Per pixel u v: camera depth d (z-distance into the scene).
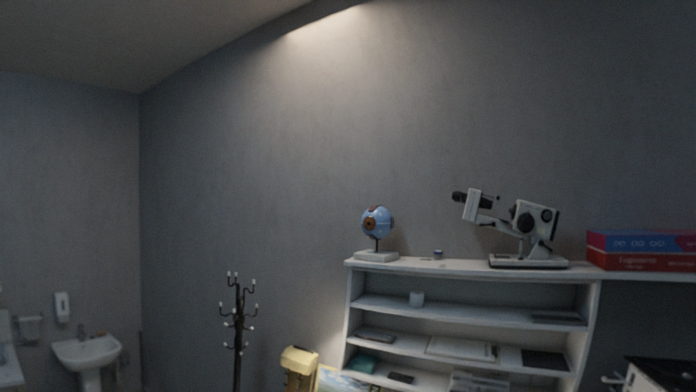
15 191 2.205
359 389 1.013
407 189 1.050
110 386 2.574
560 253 0.502
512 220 0.634
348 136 1.276
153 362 2.647
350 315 1.075
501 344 0.642
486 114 0.757
